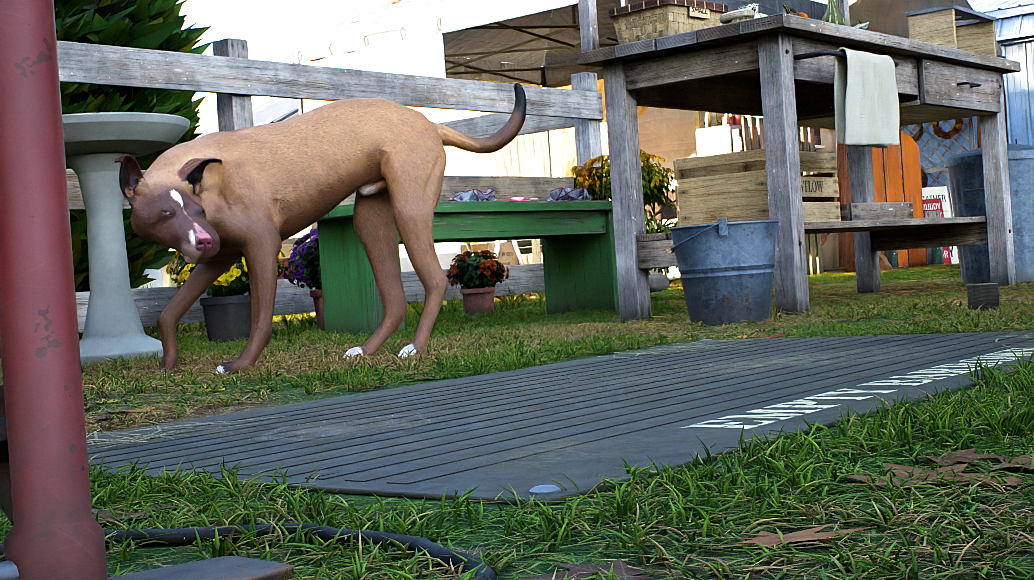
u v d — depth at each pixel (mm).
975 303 3283
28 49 711
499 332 3790
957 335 2494
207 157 2862
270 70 5512
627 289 4186
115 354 3730
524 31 10272
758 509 902
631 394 1794
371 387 2279
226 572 792
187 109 6001
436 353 2960
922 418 1232
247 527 945
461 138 3114
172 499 1117
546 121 7489
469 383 2175
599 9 11659
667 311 4638
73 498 718
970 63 4800
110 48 4944
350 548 864
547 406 1700
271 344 4325
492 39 11841
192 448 1521
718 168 4409
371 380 2277
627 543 844
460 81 6388
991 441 1148
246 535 903
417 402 1885
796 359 2177
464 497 1004
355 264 4406
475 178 6438
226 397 2216
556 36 12261
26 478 711
